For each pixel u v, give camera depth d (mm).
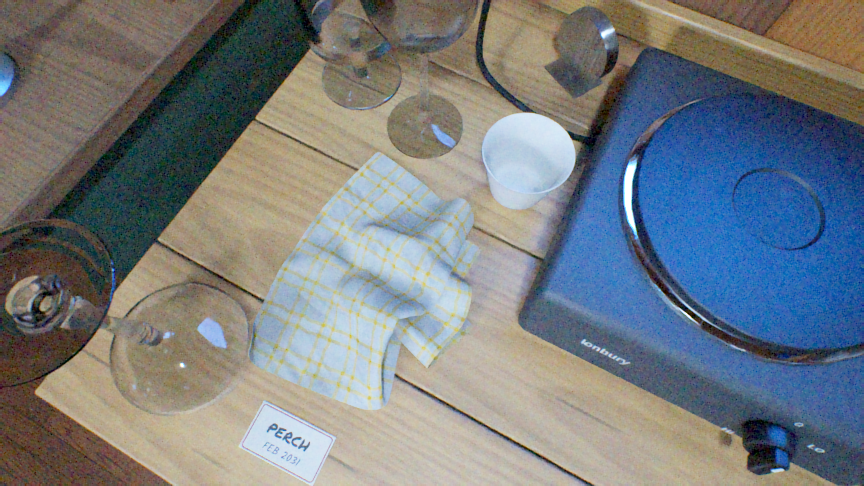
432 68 445
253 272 370
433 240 352
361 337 332
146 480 1099
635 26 446
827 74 399
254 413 331
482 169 406
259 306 359
